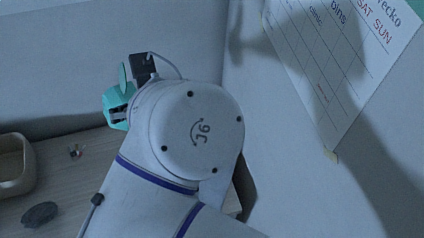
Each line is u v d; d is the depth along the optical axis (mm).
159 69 1023
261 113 861
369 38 427
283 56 666
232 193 1039
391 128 429
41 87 945
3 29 775
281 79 702
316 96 582
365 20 426
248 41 830
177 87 356
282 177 827
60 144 1103
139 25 874
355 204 548
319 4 511
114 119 600
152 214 381
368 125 471
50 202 939
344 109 513
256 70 825
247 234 384
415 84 377
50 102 1001
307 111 628
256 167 1009
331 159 583
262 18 718
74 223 980
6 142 1031
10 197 1012
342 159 554
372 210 508
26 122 1039
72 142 1108
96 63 933
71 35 839
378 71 425
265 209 1021
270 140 845
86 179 1047
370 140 474
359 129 492
